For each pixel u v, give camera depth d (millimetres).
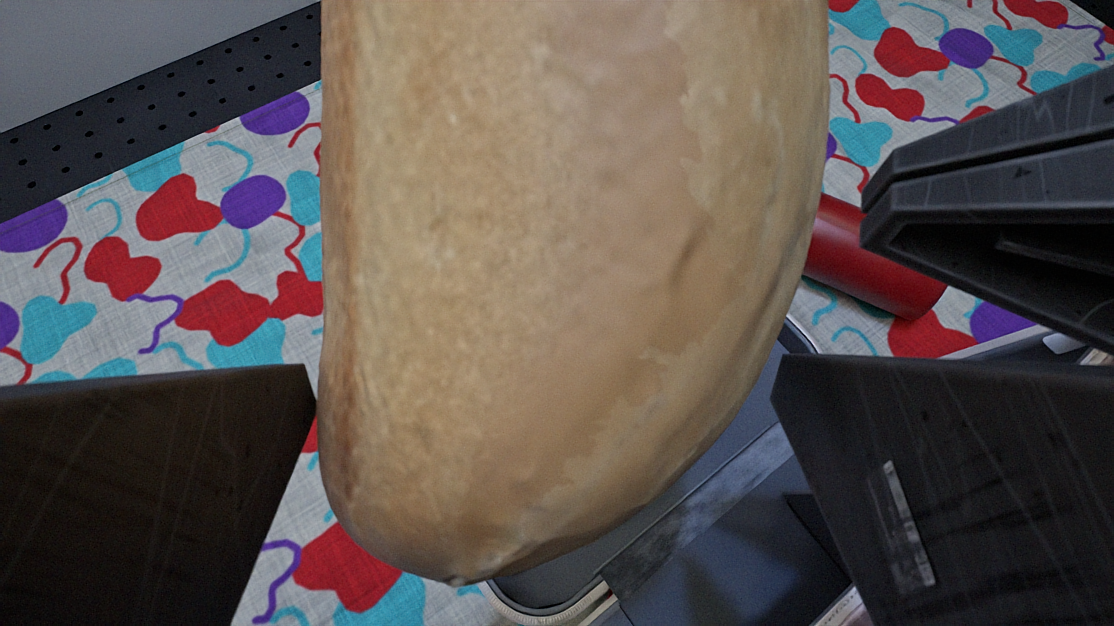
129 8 462
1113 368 56
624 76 68
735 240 74
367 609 339
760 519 333
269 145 475
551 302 73
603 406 76
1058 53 527
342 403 93
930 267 98
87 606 54
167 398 66
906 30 537
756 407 385
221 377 77
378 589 343
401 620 337
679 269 73
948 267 97
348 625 336
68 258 431
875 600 77
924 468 67
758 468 344
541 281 73
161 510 64
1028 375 52
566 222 71
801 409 98
